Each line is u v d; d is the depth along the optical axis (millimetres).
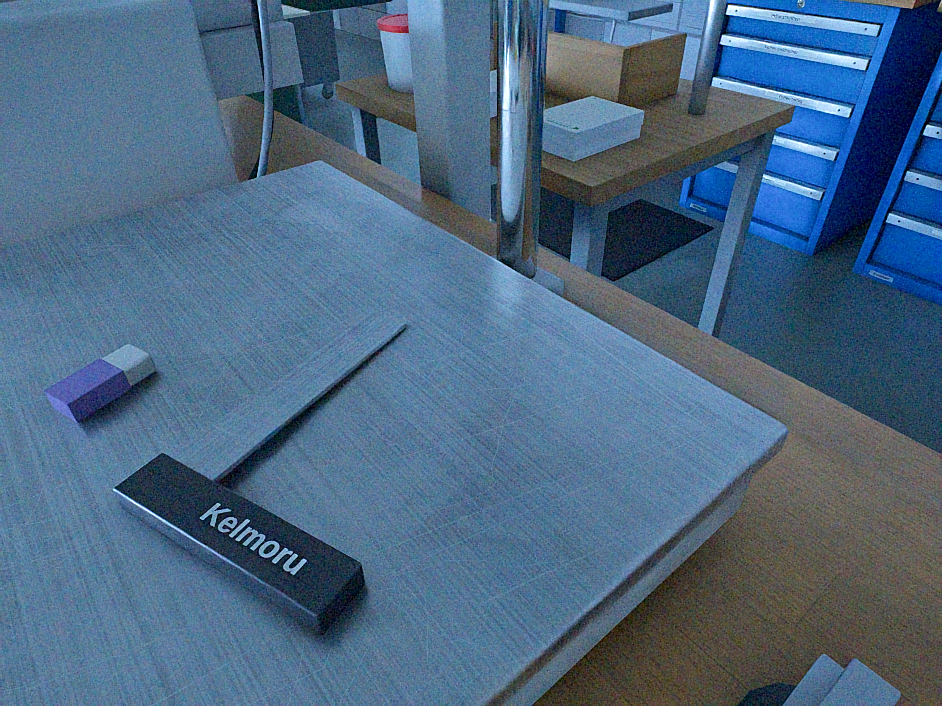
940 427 1559
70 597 207
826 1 1887
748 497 347
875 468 362
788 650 279
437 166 677
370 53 4871
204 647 193
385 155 3117
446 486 242
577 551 218
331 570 200
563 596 205
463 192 690
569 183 839
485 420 271
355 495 239
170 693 183
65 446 263
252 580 200
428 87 632
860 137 2008
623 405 277
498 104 356
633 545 220
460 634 195
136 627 199
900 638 282
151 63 524
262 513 218
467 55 610
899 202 1980
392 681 184
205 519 216
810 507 340
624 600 259
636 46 1004
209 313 340
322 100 3888
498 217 399
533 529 226
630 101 1058
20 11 476
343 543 222
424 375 295
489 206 727
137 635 197
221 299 351
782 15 1997
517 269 412
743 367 436
